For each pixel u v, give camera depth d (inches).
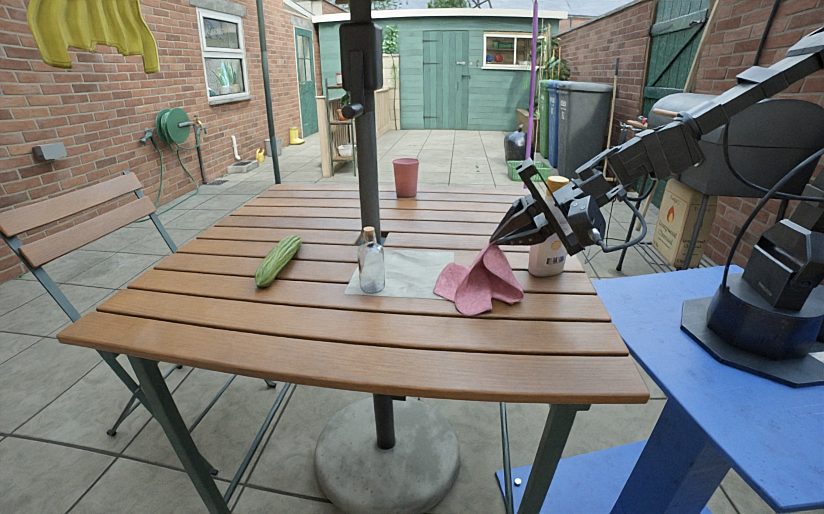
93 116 101.99
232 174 176.01
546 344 18.20
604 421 45.23
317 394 51.91
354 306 21.79
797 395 15.86
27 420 45.15
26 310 69.77
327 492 36.63
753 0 71.40
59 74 90.78
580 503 35.04
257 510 35.69
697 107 16.82
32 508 35.20
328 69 283.71
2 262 80.45
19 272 84.01
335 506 36.51
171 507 35.37
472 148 219.06
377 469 38.15
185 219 119.75
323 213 36.28
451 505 36.42
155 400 22.96
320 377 16.57
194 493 36.95
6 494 36.55
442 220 34.09
